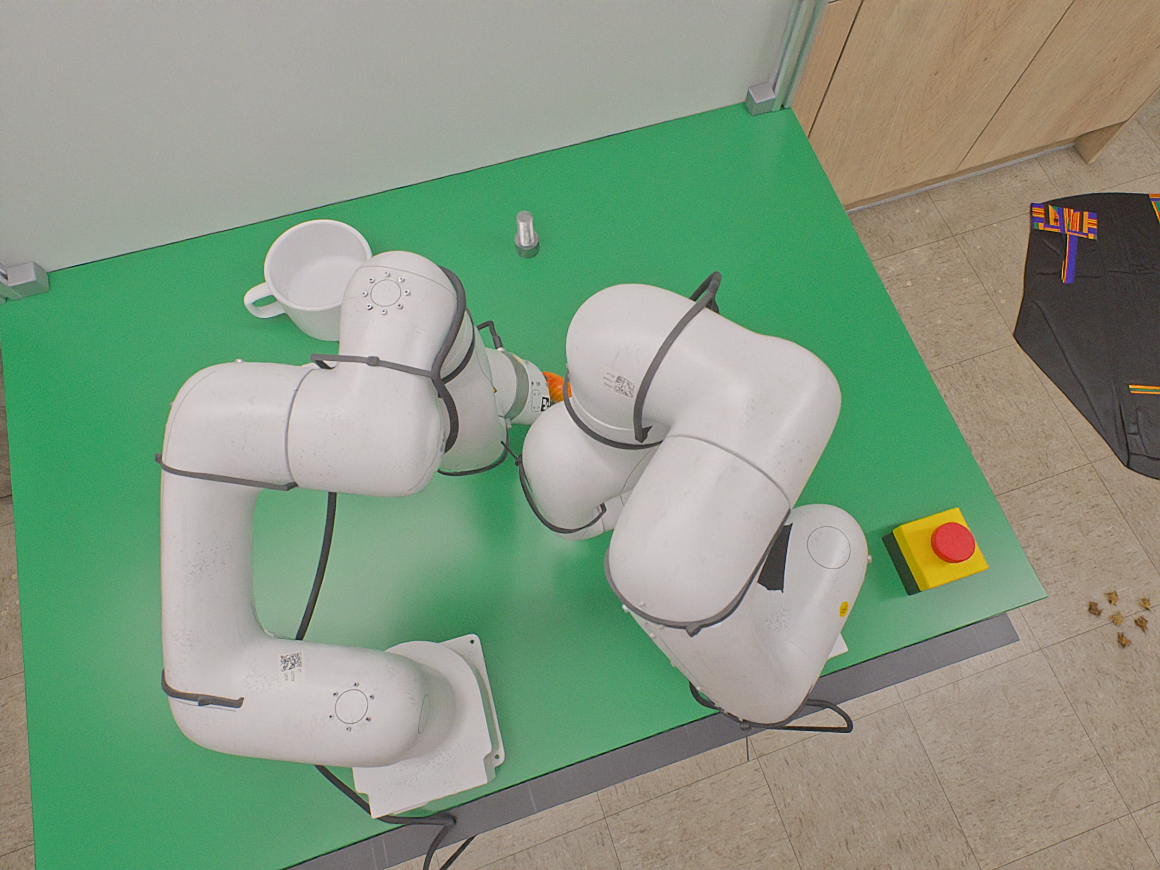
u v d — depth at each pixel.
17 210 0.854
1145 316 1.795
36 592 0.816
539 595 0.823
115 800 0.749
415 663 0.581
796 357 0.415
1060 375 1.739
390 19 0.782
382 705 0.519
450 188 1.004
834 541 0.561
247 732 0.516
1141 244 1.864
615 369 0.433
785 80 1.006
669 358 0.420
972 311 1.800
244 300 0.881
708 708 0.787
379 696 0.521
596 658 0.802
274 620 0.810
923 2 1.215
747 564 0.390
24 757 1.436
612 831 1.408
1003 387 1.733
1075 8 1.362
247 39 0.754
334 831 0.743
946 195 1.913
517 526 0.849
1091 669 1.524
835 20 1.184
